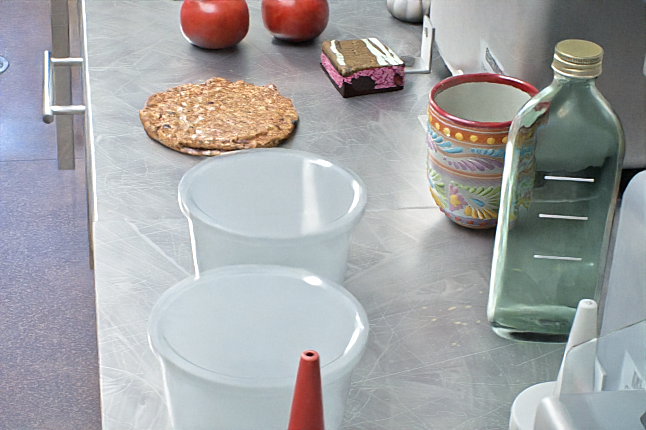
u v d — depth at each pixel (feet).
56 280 8.761
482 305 3.222
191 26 4.367
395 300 3.224
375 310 3.184
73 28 12.311
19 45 11.931
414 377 2.967
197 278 3.266
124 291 3.204
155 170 3.720
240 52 4.433
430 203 3.632
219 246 3.396
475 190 3.396
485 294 3.264
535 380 2.978
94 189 3.616
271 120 3.937
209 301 3.184
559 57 2.801
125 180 3.664
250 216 3.530
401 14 4.690
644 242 2.542
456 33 4.053
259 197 3.618
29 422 7.529
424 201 3.640
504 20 3.594
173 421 2.800
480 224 3.480
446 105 3.521
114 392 2.874
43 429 7.483
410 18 4.688
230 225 3.486
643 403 1.479
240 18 4.373
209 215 3.527
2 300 8.538
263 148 3.836
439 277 3.319
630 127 3.627
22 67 11.539
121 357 2.981
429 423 2.833
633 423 1.448
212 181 3.681
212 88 4.106
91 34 4.504
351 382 2.941
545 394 1.811
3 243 9.116
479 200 3.413
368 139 3.939
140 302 3.167
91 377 7.903
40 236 9.214
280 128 3.905
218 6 4.342
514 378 2.981
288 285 3.258
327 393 2.904
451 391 2.930
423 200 3.645
